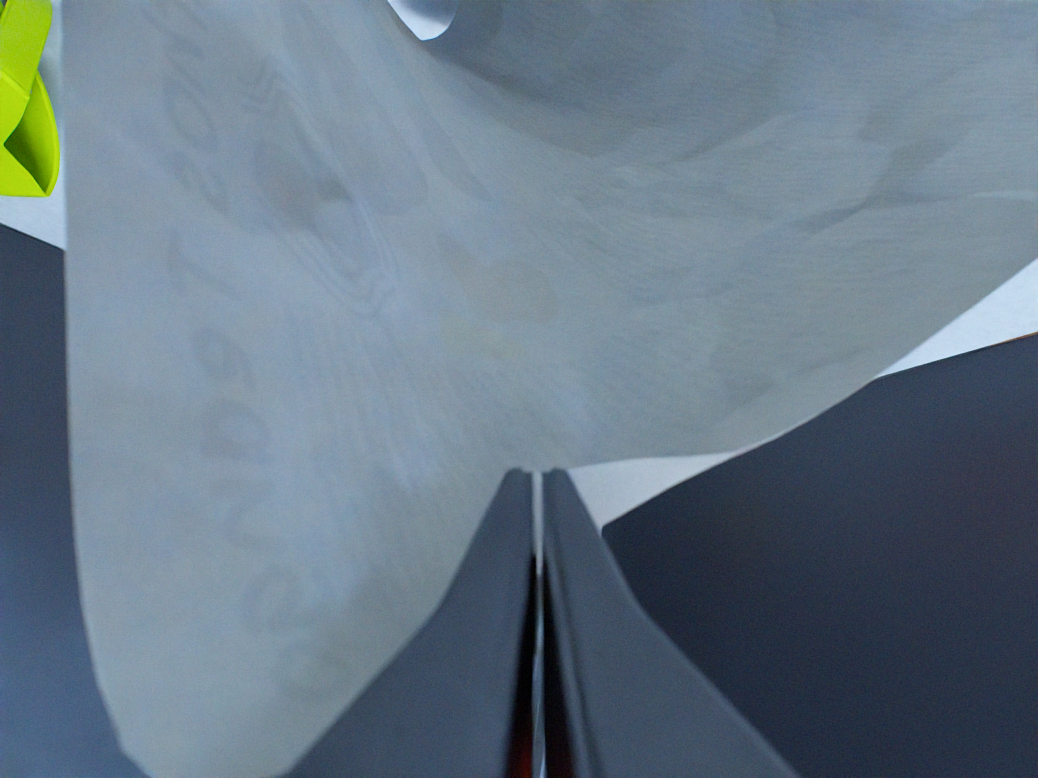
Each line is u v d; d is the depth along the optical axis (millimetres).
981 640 476
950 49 248
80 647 524
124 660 63
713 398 141
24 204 532
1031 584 466
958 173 187
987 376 529
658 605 681
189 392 85
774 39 284
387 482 105
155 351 83
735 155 246
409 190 168
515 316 168
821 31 276
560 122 284
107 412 75
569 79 317
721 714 54
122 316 81
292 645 75
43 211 537
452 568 104
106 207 85
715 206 220
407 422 120
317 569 86
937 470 533
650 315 176
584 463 136
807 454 617
